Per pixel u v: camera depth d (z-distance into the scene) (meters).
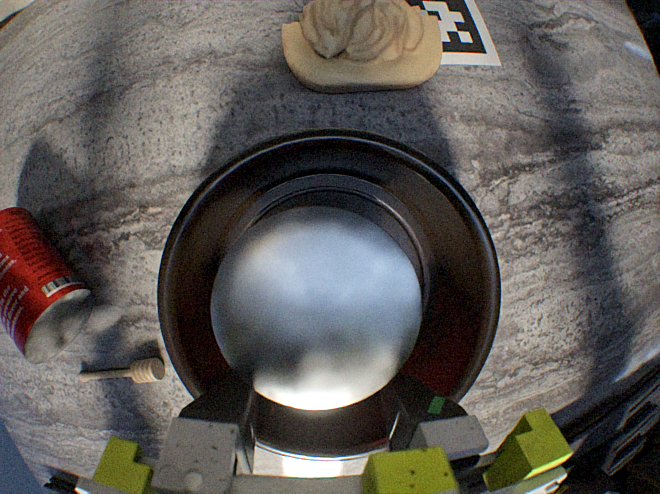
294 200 0.224
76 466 0.239
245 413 0.102
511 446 0.076
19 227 0.164
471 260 0.174
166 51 0.212
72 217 0.219
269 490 0.068
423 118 0.225
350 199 0.225
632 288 0.246
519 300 0.239
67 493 0.216
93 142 0.215
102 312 0.226
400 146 0.152
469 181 0.229
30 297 0.147
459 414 0.102
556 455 0.065
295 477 0.082
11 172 0.211
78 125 0.213
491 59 0.222
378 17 0.171
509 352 0.242
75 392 0.231
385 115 0.224
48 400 0.231
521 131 0.228
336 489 0.070
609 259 0.241
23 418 0.232
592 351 0.248
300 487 0.070
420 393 0.119
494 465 0.082
